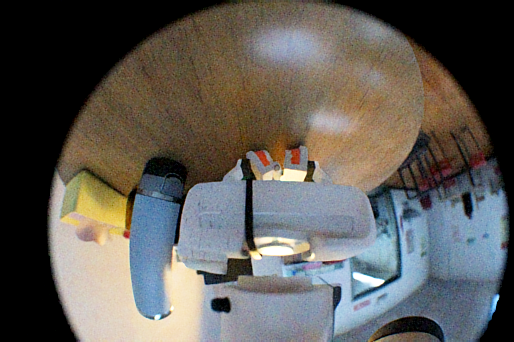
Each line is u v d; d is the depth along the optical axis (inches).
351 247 3.73
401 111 3.08
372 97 3.00
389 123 4.25
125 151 3.10
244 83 2.79
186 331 22.28
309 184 5.04
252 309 2.53
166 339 14.58
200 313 32.16
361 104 3.59
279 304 2.53
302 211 4.57
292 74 2.59
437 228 81.27
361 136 5.87
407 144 5.48
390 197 93.52
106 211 4.15
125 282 10.65
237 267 11.29
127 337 5.99
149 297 4.66
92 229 3.19
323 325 2.77
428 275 87.64
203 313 33.87
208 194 4.79
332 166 9.64
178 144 4.80
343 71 2.15
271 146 6.85
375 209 187.69
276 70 2.40
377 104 3.30
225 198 4.71
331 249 3.69
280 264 79.48
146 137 3.29
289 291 2.94
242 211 4.52
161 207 5.19
